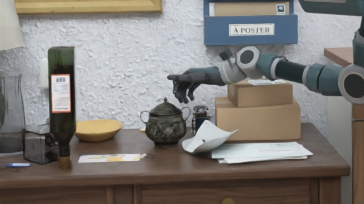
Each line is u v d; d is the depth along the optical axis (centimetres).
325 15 194.3
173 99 192.1
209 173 150.9
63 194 151.0
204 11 190.0
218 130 173.6
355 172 168.8
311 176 153.0
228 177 151.3
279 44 193.7
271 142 173.4
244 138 175.2
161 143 170.9
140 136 180.8
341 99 178.5
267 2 190.8
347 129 172.9
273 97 177.7
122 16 189.4
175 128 169.3
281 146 165.5
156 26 190.4
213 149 163.6
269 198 155.1
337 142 183.5
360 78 147.5
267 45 193.4
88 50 189.2
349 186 171.9
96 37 189.1
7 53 187.3
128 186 152.0
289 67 162.8
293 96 195.1
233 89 179.1
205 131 173.1
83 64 189.3
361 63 147.3
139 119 191.7
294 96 195.1
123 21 189.5
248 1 190.9
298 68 161.5
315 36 194.5
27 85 188.4
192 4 190.8
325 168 153.1
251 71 168.8
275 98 177.9
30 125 189.2
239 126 175.0
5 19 165.9
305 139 175.9
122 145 172.2
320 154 162.3
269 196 155.0
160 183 152.4
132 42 190.1
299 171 152.6
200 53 191.9
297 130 175.5
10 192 149.7
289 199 155.5
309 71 158.3
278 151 161.3
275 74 165.1
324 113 196.2
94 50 189.3
